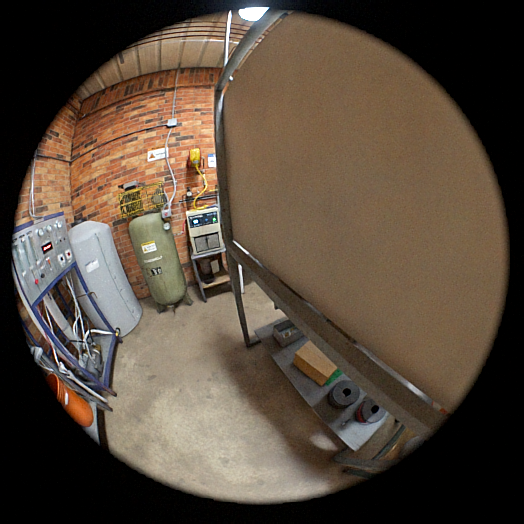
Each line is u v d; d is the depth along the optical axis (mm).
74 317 667
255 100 292
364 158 145
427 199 88
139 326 1329
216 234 1636
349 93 103
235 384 875
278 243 412
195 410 628
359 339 218
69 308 626
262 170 385
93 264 852
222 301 1823
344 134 153
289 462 267
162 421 461
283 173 311
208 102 1281
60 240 434
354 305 225
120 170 1147
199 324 1466
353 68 64
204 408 658
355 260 210
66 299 645
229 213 762
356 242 201
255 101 294
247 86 291
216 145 598
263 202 428
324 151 198
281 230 383
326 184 221
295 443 406
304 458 280
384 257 162
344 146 163
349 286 230
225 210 747
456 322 58
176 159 1477
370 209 166
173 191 1622
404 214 122
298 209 304
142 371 825
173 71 733
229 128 511
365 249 189
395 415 77
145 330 1292
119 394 507
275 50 124
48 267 281
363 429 294
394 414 80
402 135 82
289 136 251
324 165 210
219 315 1599
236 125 445
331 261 258
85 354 519
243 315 1050
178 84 925
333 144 177
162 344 1164
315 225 273
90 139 646
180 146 1427
